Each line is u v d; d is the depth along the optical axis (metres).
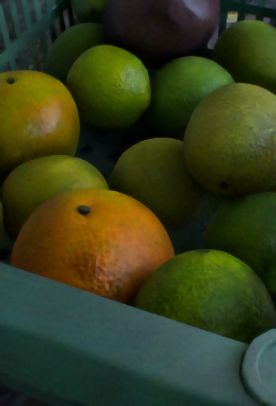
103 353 0.207
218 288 0.249
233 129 0.323
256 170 0.326
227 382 0.199
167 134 0.418
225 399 0.196
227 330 0.245
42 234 0.288
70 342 0.211
